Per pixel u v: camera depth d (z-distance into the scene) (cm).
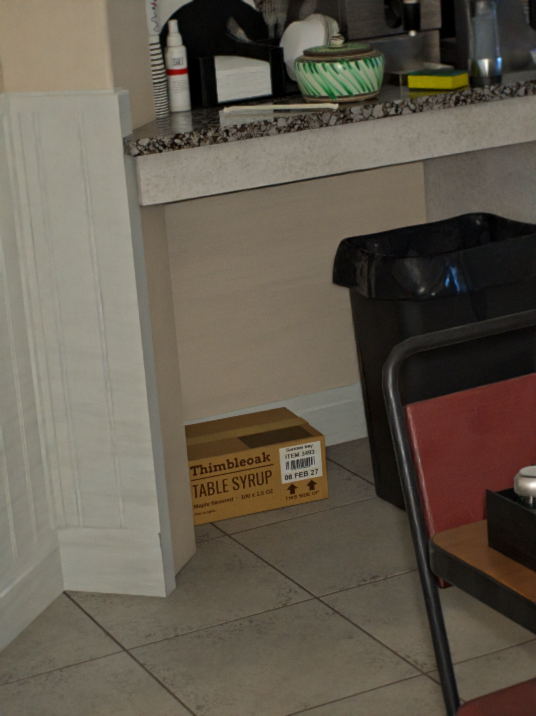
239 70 359.8
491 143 364.0
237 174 339.9
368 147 351.4
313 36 368.0
